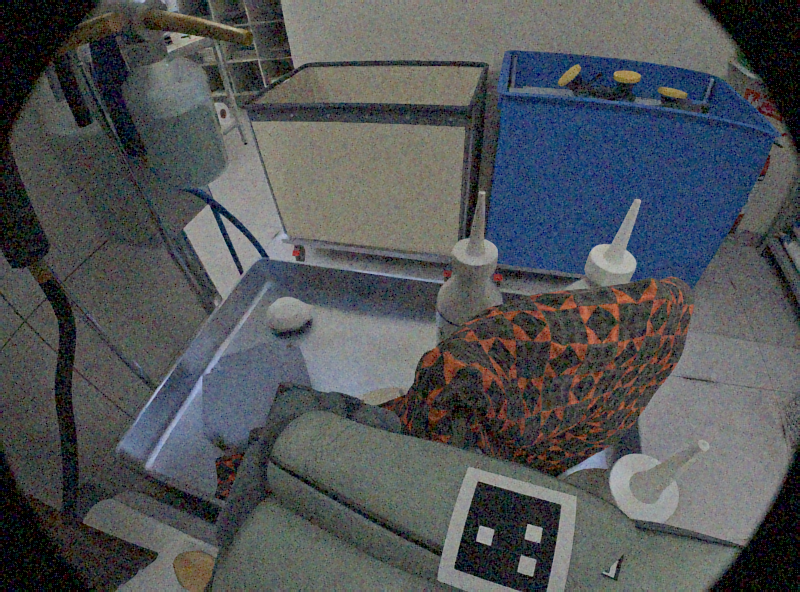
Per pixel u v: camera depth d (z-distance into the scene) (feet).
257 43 10.701
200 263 1.363
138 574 0.687
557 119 3.599
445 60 5.275
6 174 0.500
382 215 5.125
